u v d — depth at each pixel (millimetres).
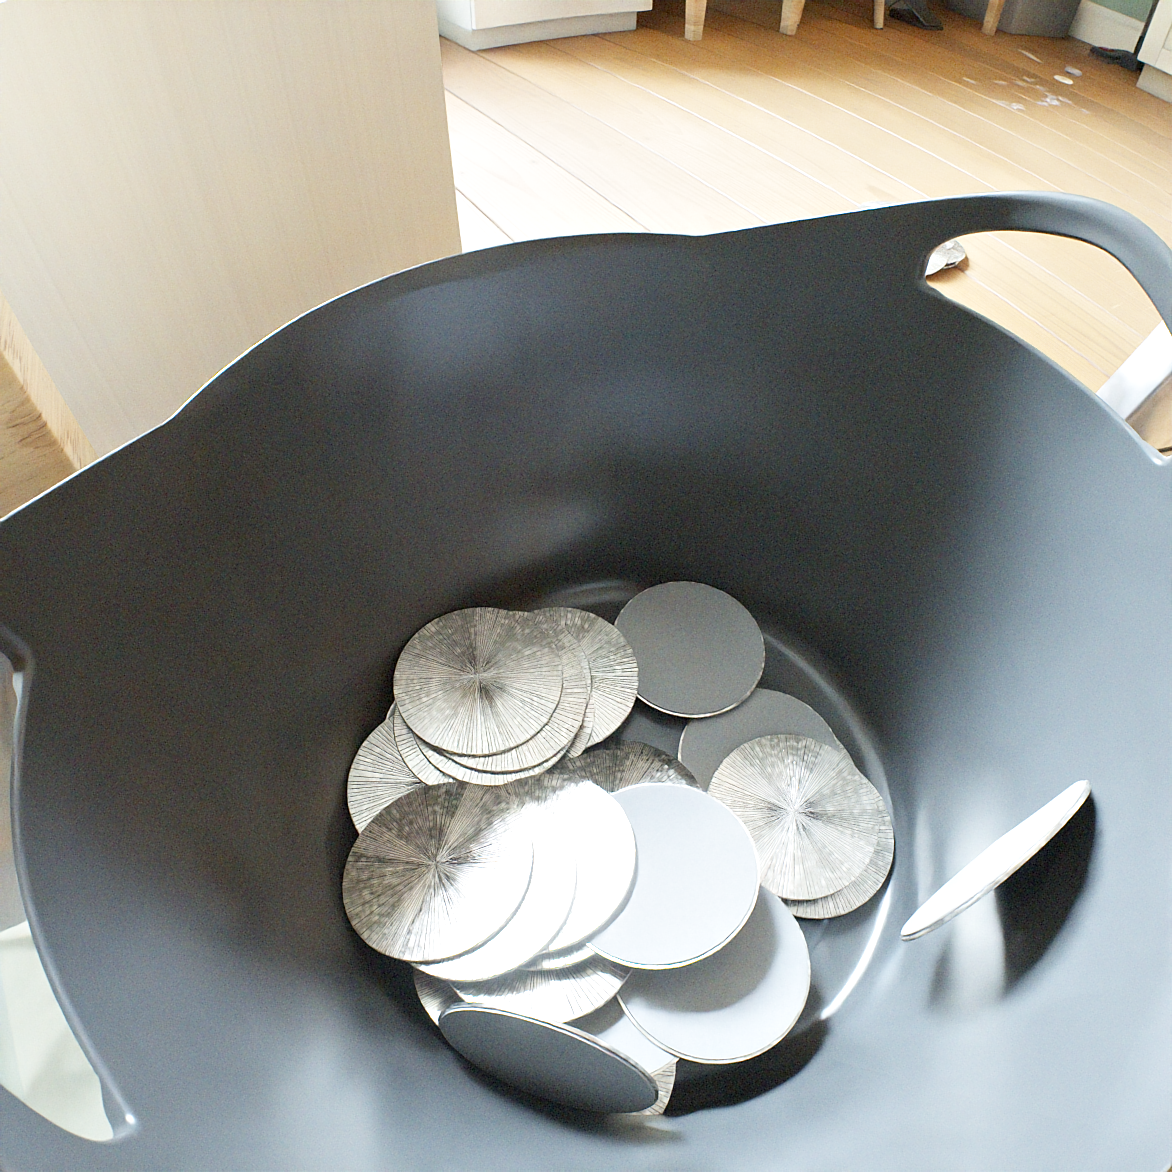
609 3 1372
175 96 333
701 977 318
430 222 478
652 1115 300
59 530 203
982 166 1040
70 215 346
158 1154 113
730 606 479
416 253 490
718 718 438
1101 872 228
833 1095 259
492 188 906
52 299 373
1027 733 307
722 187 918
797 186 932
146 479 243
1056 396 279
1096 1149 133
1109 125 1307
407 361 340
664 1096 306
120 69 307
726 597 483
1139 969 180
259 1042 189
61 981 134
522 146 1001
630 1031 300
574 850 345
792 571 449
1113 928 205
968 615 351
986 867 257
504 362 368
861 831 382
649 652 457
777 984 317
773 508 429
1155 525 243
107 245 371
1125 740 245
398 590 409
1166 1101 130
